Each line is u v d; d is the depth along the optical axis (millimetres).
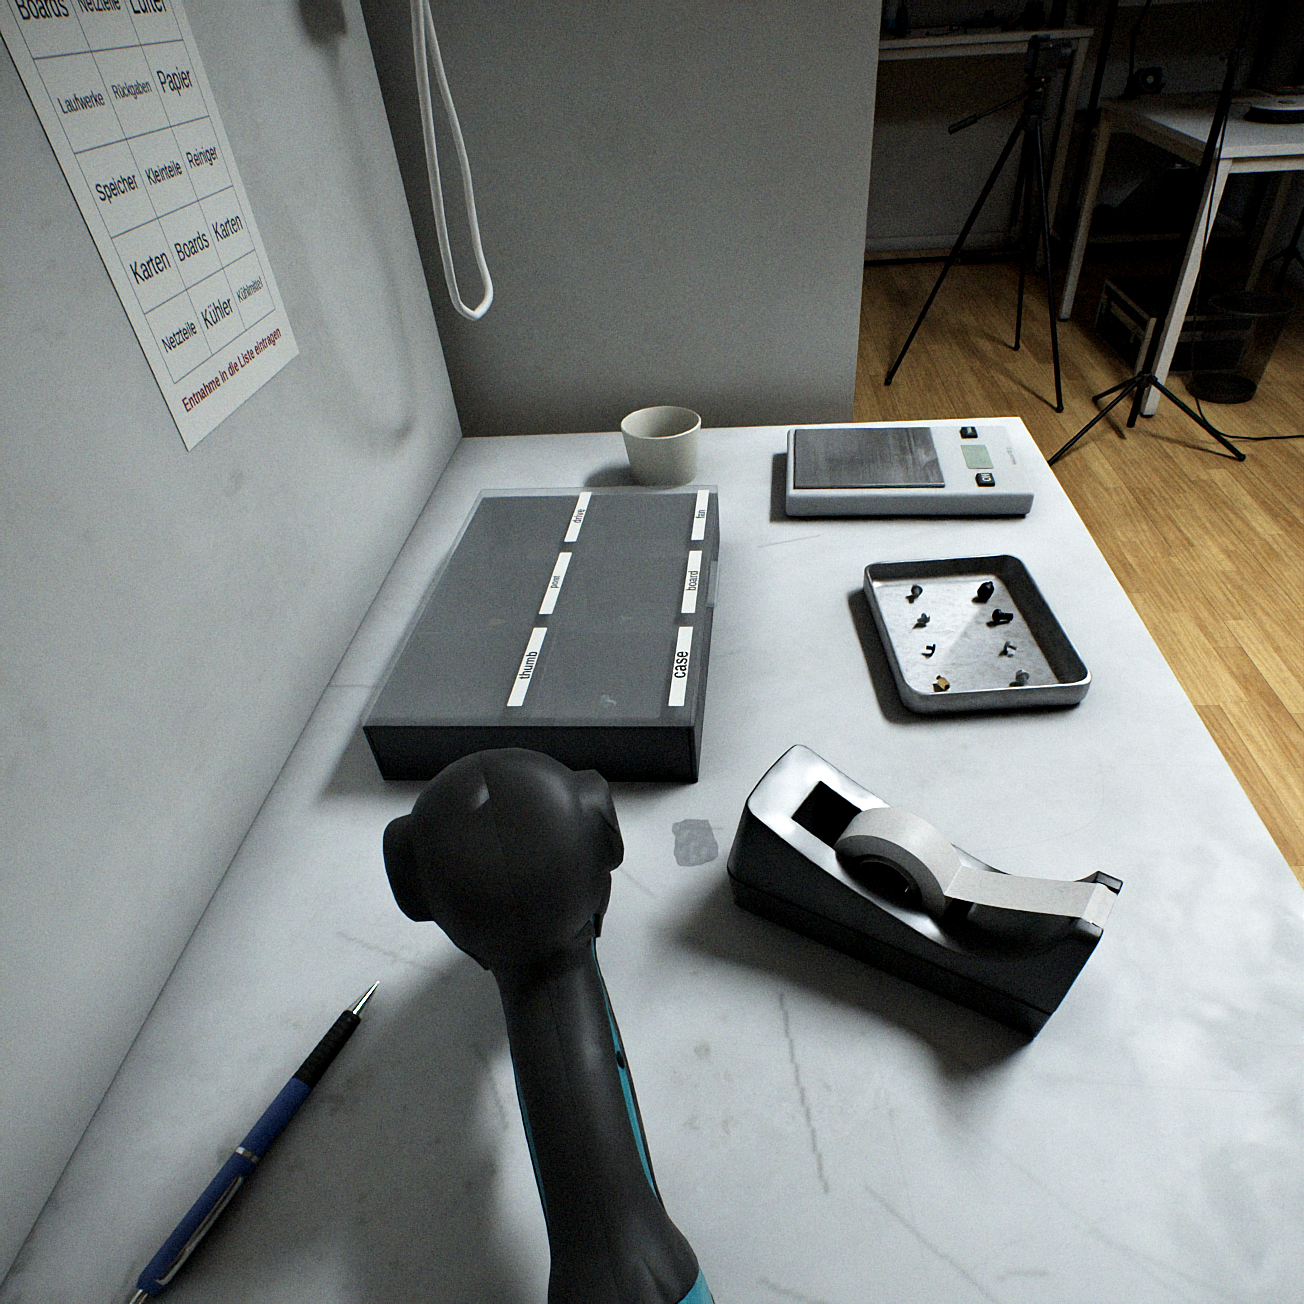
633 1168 258
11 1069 317
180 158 420
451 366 848
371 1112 353
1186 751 480
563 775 252
